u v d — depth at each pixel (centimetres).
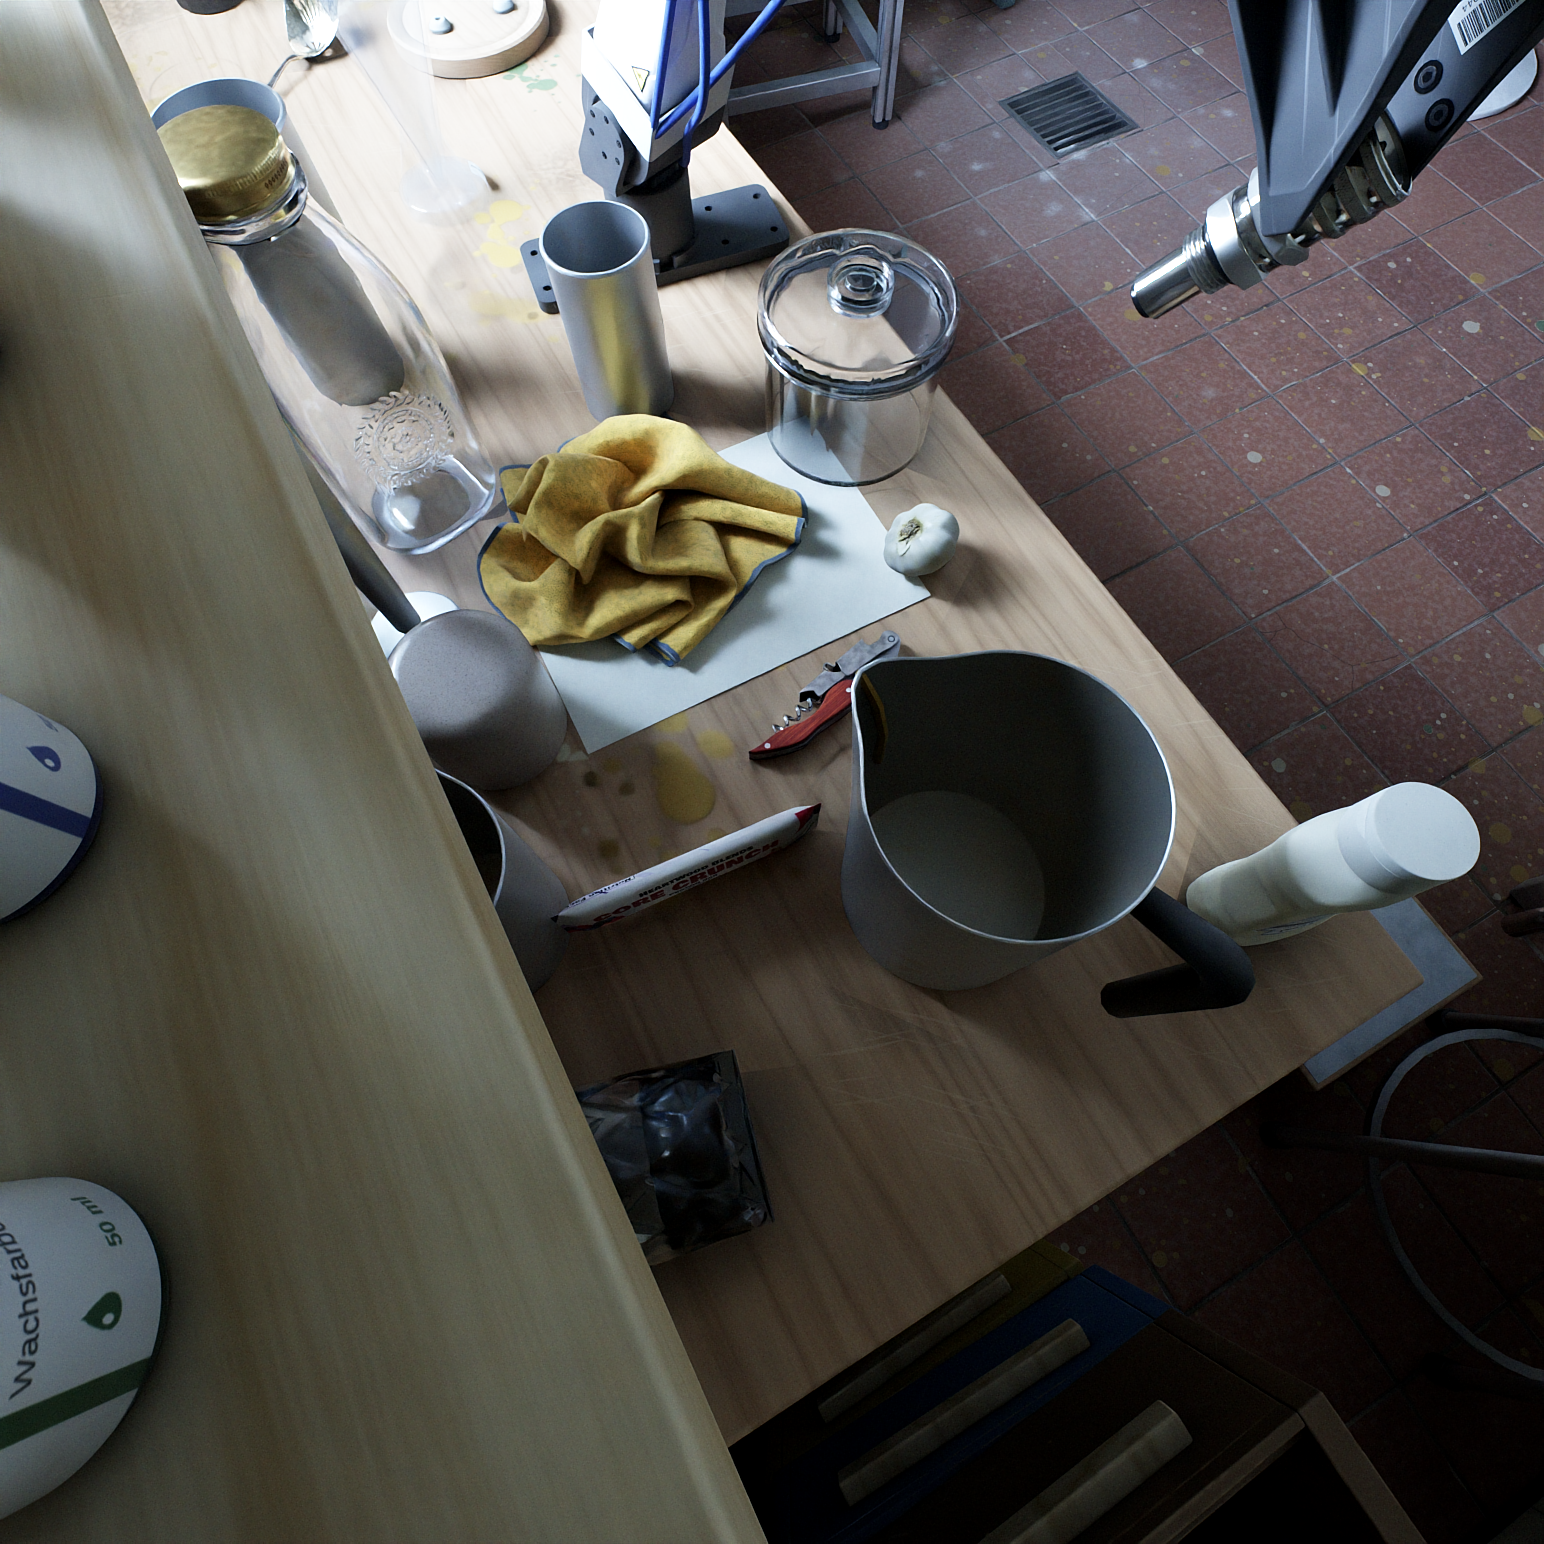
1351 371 178.8
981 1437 75.0
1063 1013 45.3
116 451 16.9
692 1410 11.6
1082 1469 58.9
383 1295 11.5
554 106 73.5
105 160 20.2
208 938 13.3
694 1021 45.4
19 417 17.3
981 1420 77.9
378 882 13.7
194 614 15.5
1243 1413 57.8
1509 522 164.4
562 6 78.9
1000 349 181.9
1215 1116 43.5
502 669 44.2
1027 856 48.3
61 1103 12.5
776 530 54.4
